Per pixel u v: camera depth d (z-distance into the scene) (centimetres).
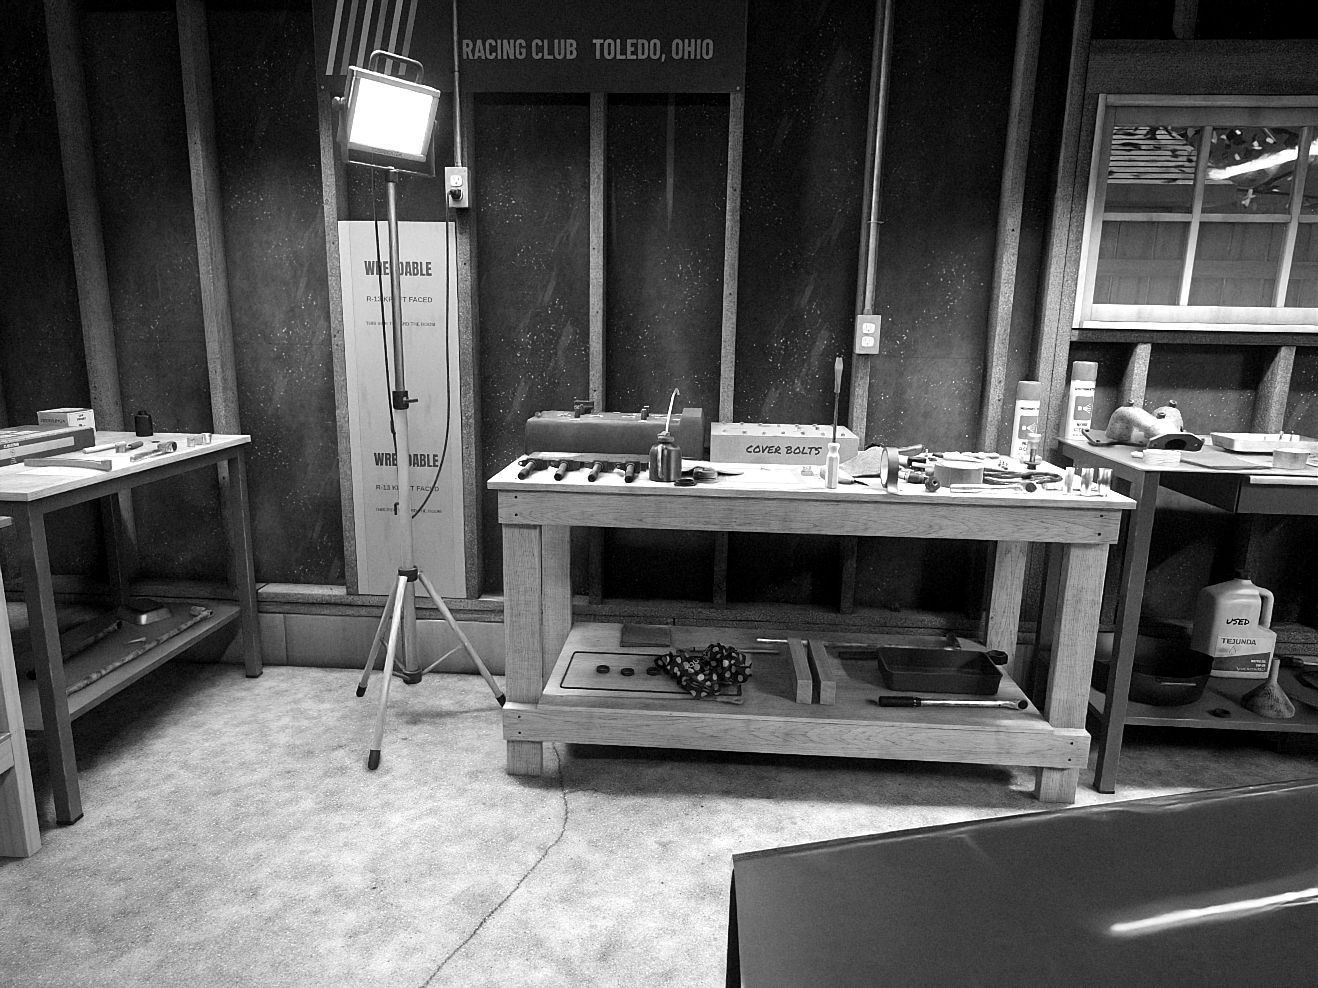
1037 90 246.4
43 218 273.4
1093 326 247.6
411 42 246.6
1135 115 242.2
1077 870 35.2
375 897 177.1
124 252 274.0
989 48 245.3
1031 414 246.4
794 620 275.3
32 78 264.5
